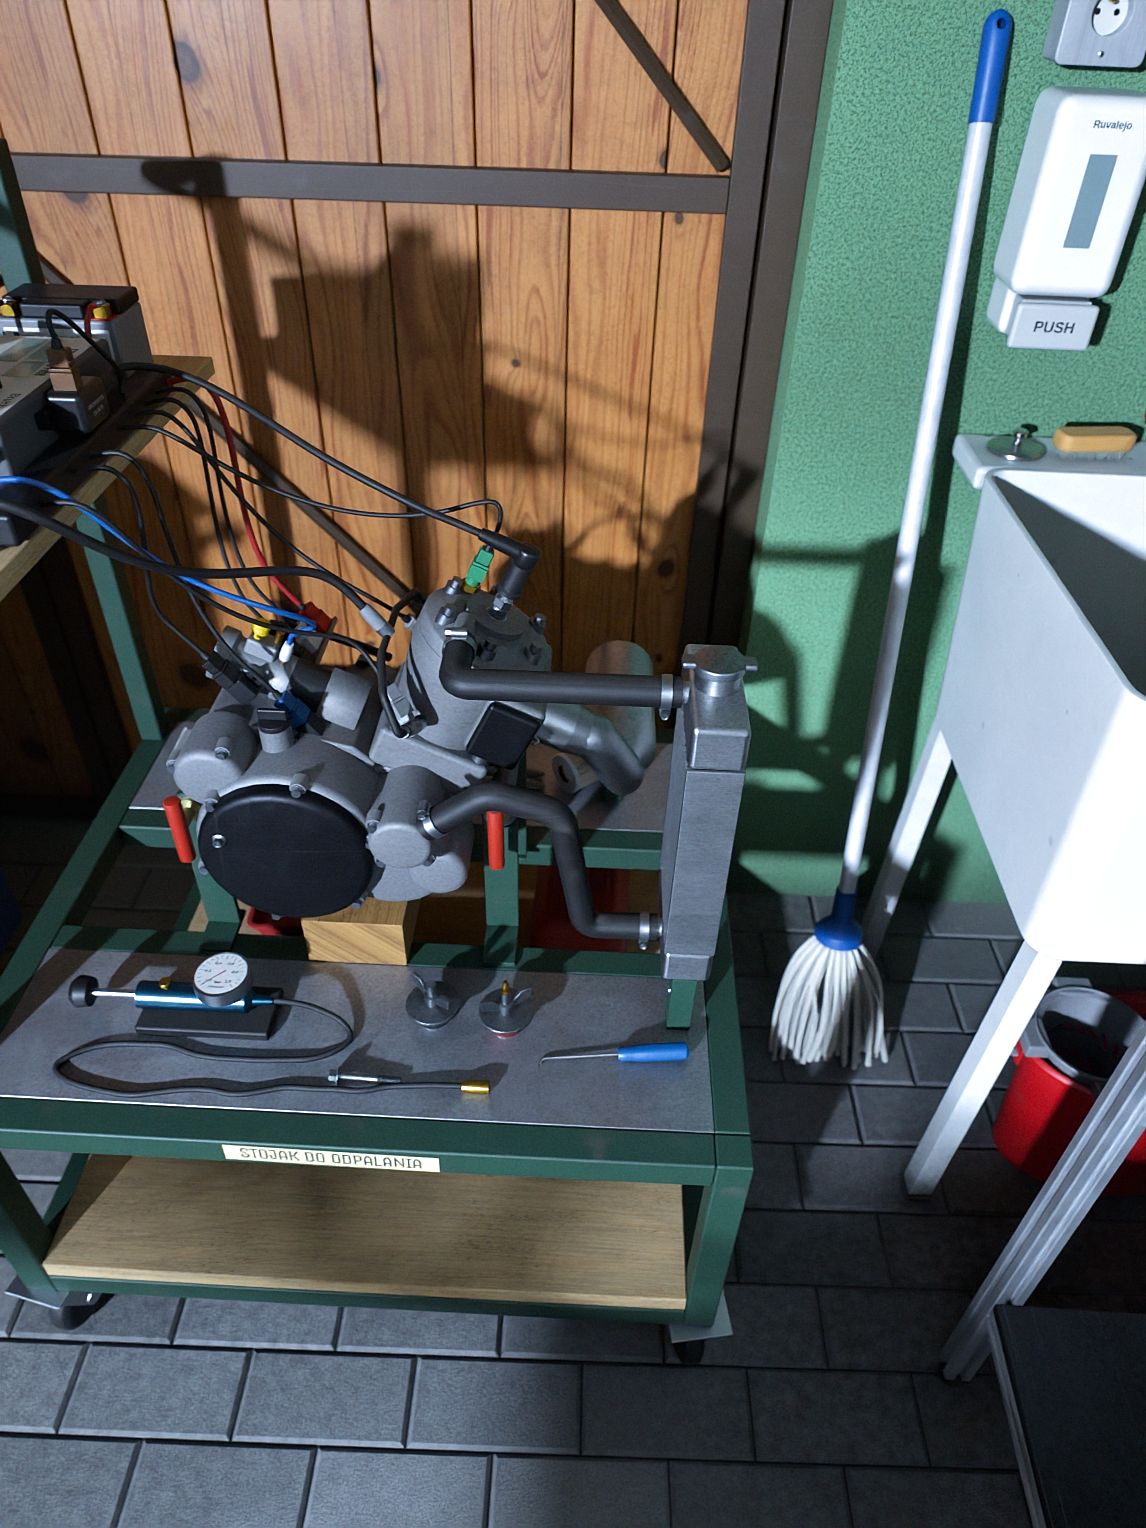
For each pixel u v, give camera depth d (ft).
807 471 4.405
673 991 3.293
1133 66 3.319
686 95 3.897
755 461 4.657
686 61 3.828
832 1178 4.659
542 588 5.271
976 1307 3.691
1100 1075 4.517
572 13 3.752
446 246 4.267
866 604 4.801
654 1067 3.307
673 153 4.020
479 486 4.933
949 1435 3.858
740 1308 4.203
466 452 4.828
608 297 4.368
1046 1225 3.178
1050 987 4.546
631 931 3.296
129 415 2.946
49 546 2.566
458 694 2.793
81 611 5.391
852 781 5.480
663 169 4.057
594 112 3.944
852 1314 4.195
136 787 4.310
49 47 3.875
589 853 4.115
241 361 4.600
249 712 3.223
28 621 5.521
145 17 3.805
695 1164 3.049
